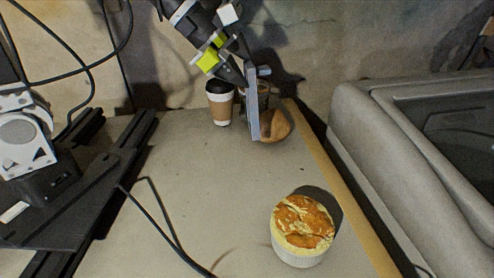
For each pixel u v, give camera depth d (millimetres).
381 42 832
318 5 732
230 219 436
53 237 364
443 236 394
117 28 679
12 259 387
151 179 508
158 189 488
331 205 456
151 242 406
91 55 706
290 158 551
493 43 894
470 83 628
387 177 504
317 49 808
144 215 444
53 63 701
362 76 894
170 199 470
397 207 485
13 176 359
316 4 730
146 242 406
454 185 416
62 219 386
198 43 421
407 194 456
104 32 679
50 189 394
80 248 384
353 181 635
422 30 832
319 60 831
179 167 534
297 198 392
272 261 381
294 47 792
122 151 504
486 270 352
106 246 401
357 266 374
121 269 374
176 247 389
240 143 592
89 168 456
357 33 801
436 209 408
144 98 804
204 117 676
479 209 382
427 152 464
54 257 348
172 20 404
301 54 809
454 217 395
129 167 518
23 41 659
